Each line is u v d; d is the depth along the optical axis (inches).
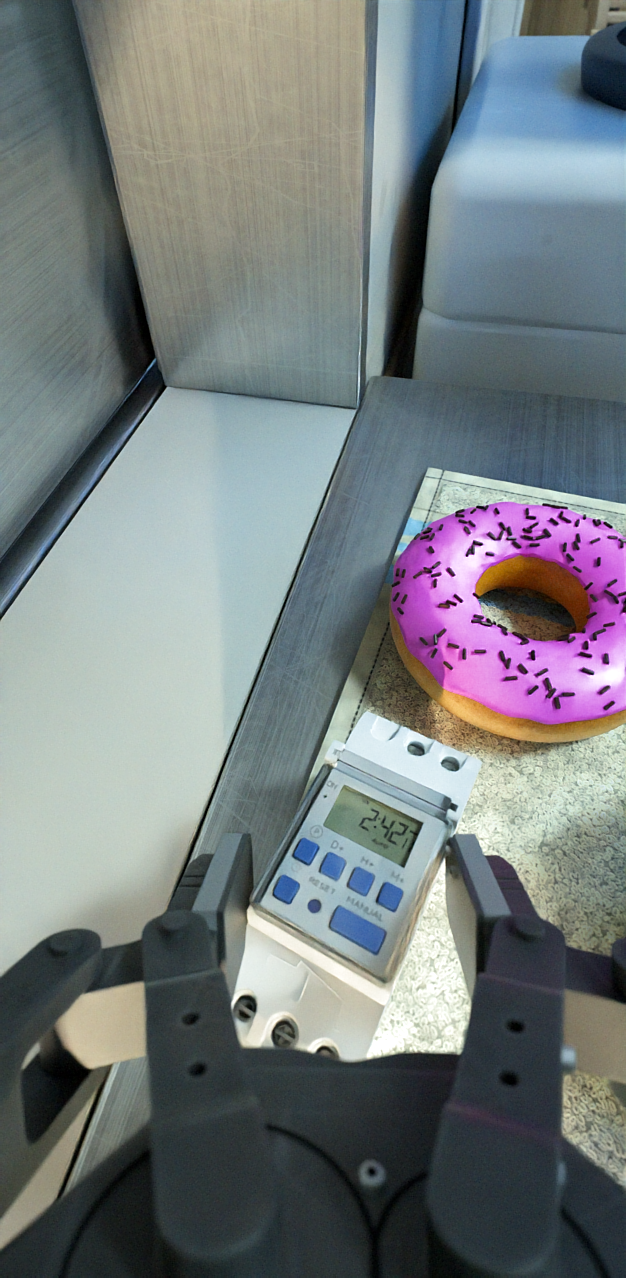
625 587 9.11
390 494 12.87
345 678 10.19
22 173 10.77
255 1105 2.86
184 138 11.50
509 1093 2.99
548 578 10.03
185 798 9.07
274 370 14.57
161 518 12.77
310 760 9.33
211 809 8.96
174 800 9.06
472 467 13.26
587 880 7.94
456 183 13.87
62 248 12.08
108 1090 7.01
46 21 10.68
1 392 11.22
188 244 12.93
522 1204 2.40
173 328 14.47
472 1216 2.36
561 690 8.17
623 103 14.82
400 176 14.94
